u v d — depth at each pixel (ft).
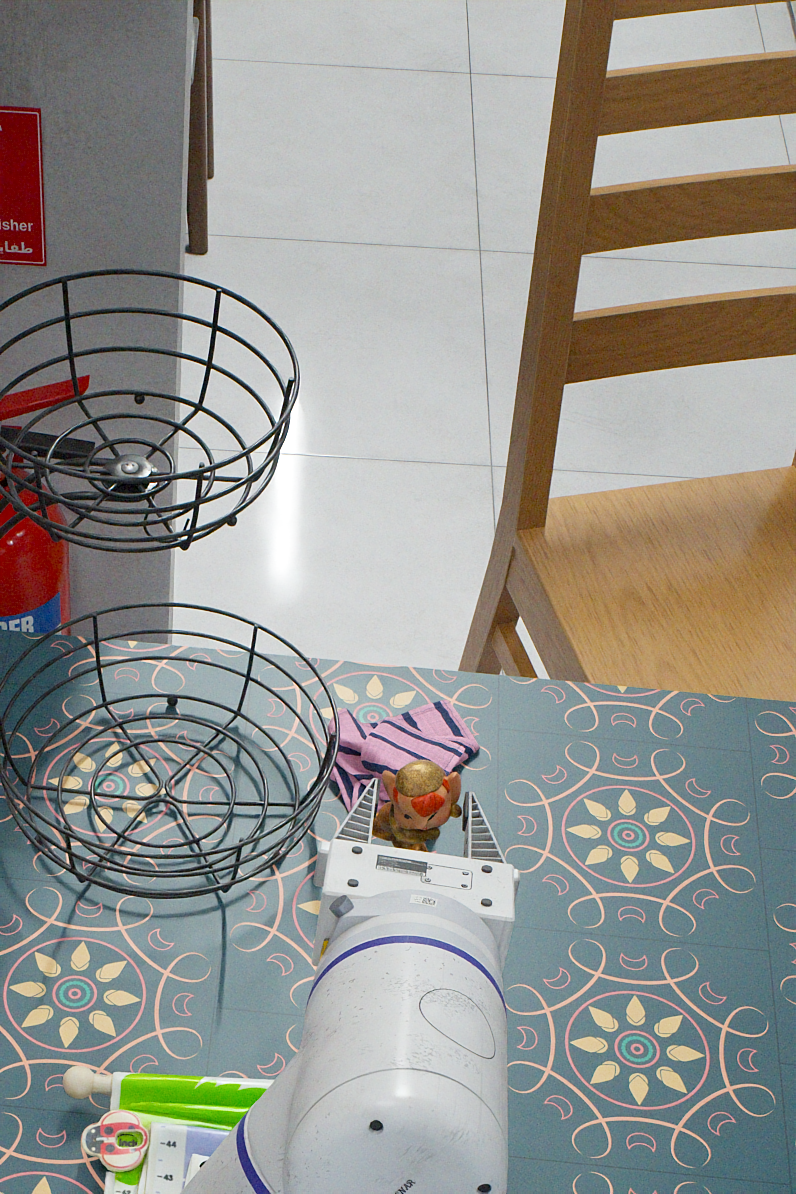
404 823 3.556
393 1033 2.637
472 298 10.639
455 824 5.004
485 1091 2.610
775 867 4.948
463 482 9.753
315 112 11.669
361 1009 2.713
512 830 4.997
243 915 4.815
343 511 9.604
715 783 5.108
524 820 5.018
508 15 12.374
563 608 7.052
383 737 5.035
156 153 5.004
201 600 9.214
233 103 11.703
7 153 5.022
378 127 11.592
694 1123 4.496
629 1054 4.603
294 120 11.613
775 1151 4.458
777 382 10.281
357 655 9.028
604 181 11.324
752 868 4.944
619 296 10.683
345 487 9.708
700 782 5.109
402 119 11.649
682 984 4.726
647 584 7.137
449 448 9.902
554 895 4.877
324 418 10.015
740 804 5.068
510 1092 4.533
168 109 4.899
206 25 10.358
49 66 4.822
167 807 5.013
